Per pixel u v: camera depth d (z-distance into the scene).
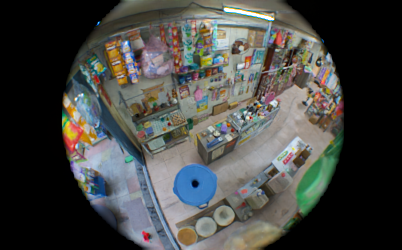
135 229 1.634
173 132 3.026
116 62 0.858
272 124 3.605
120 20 0.987
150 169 2.658
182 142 3.215
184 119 2.597
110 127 1.646
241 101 4.267
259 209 1.985
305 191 0.296
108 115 1.707
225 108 3.916
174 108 2.930
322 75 2.660
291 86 5.109
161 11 1.174
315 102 3.579
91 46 1.023
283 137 3.238
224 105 3.781
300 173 2.409
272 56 3.078
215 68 2.629
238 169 2.672
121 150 2.733
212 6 1.259
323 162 0.298
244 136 2.809
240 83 3.567
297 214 1.618
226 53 2.403
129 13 0.807
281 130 3.425
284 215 1.783
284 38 2.491
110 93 1.832
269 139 3.218
